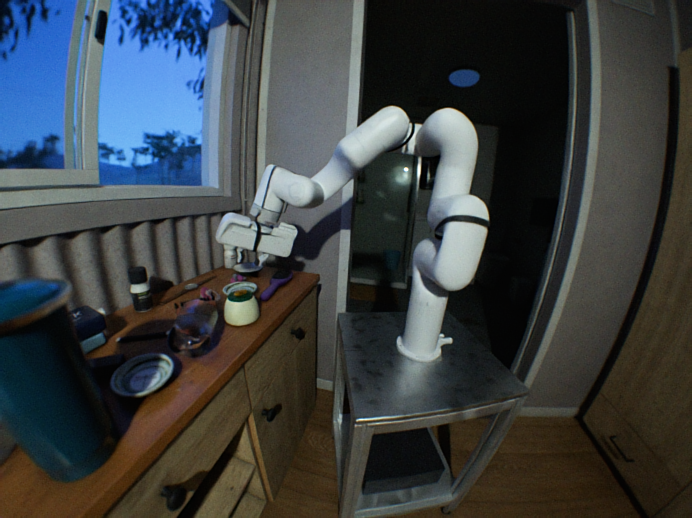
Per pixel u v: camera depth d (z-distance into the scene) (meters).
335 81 0.836
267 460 0.518
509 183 2.919
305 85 0.864
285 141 0.939
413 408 0.405
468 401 0.415
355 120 0.850
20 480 0.098
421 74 1.850
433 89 2.112
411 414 0.392
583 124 0.675
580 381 0.862
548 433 0.842
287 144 0.940
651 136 0.571
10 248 0.237
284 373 0.606
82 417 0.145
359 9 0.733
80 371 0.156
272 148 0.959
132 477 0.164
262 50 0.888
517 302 2.321
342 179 0.565
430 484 0.602
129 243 0.494
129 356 0.325
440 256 0.429
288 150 0.946
